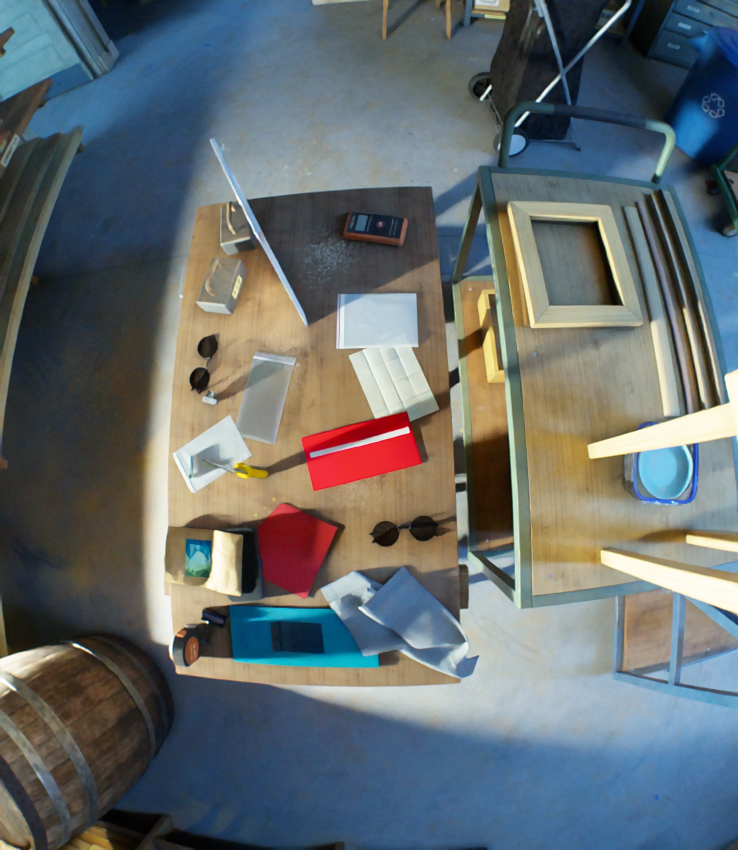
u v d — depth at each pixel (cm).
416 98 190.6
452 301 165.9
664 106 192.2
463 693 136.2
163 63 208.6
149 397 160.9
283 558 77.2
